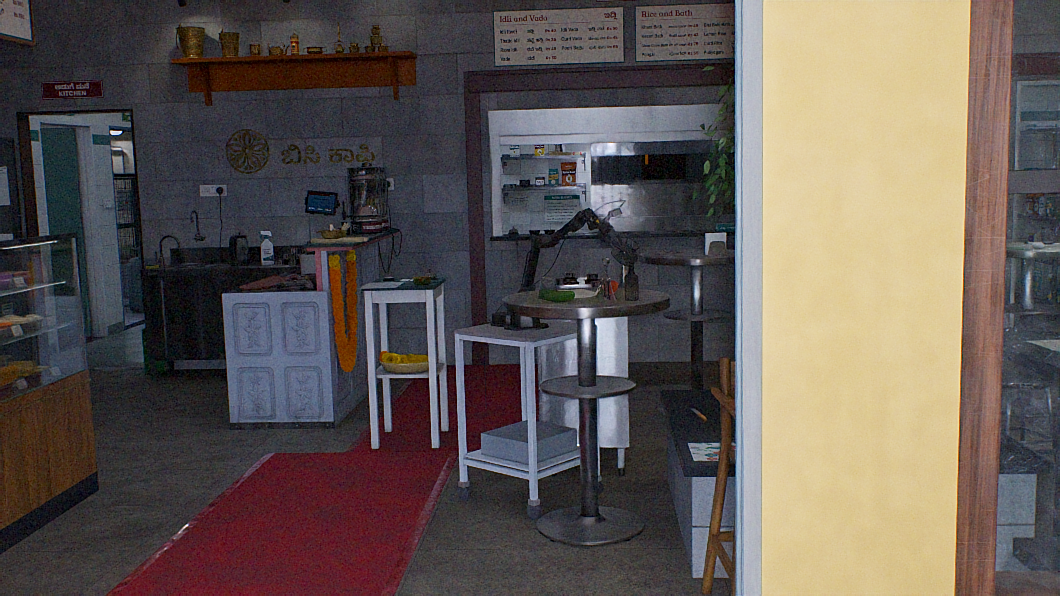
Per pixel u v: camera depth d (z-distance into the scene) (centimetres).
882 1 102.1
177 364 847.2
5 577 407.7
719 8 785.4
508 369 807.7
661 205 1094.1
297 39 787.0
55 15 816.0
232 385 635.1
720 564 386.6
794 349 107.0
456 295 826.8
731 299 815.0
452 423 637.9
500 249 820.1
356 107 812.0
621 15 790.1
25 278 489.0
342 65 806.3
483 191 814.9
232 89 813.5
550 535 432.0
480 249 817.9
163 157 825.7
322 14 804.3
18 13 468.5
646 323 821.3
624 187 1093.8
